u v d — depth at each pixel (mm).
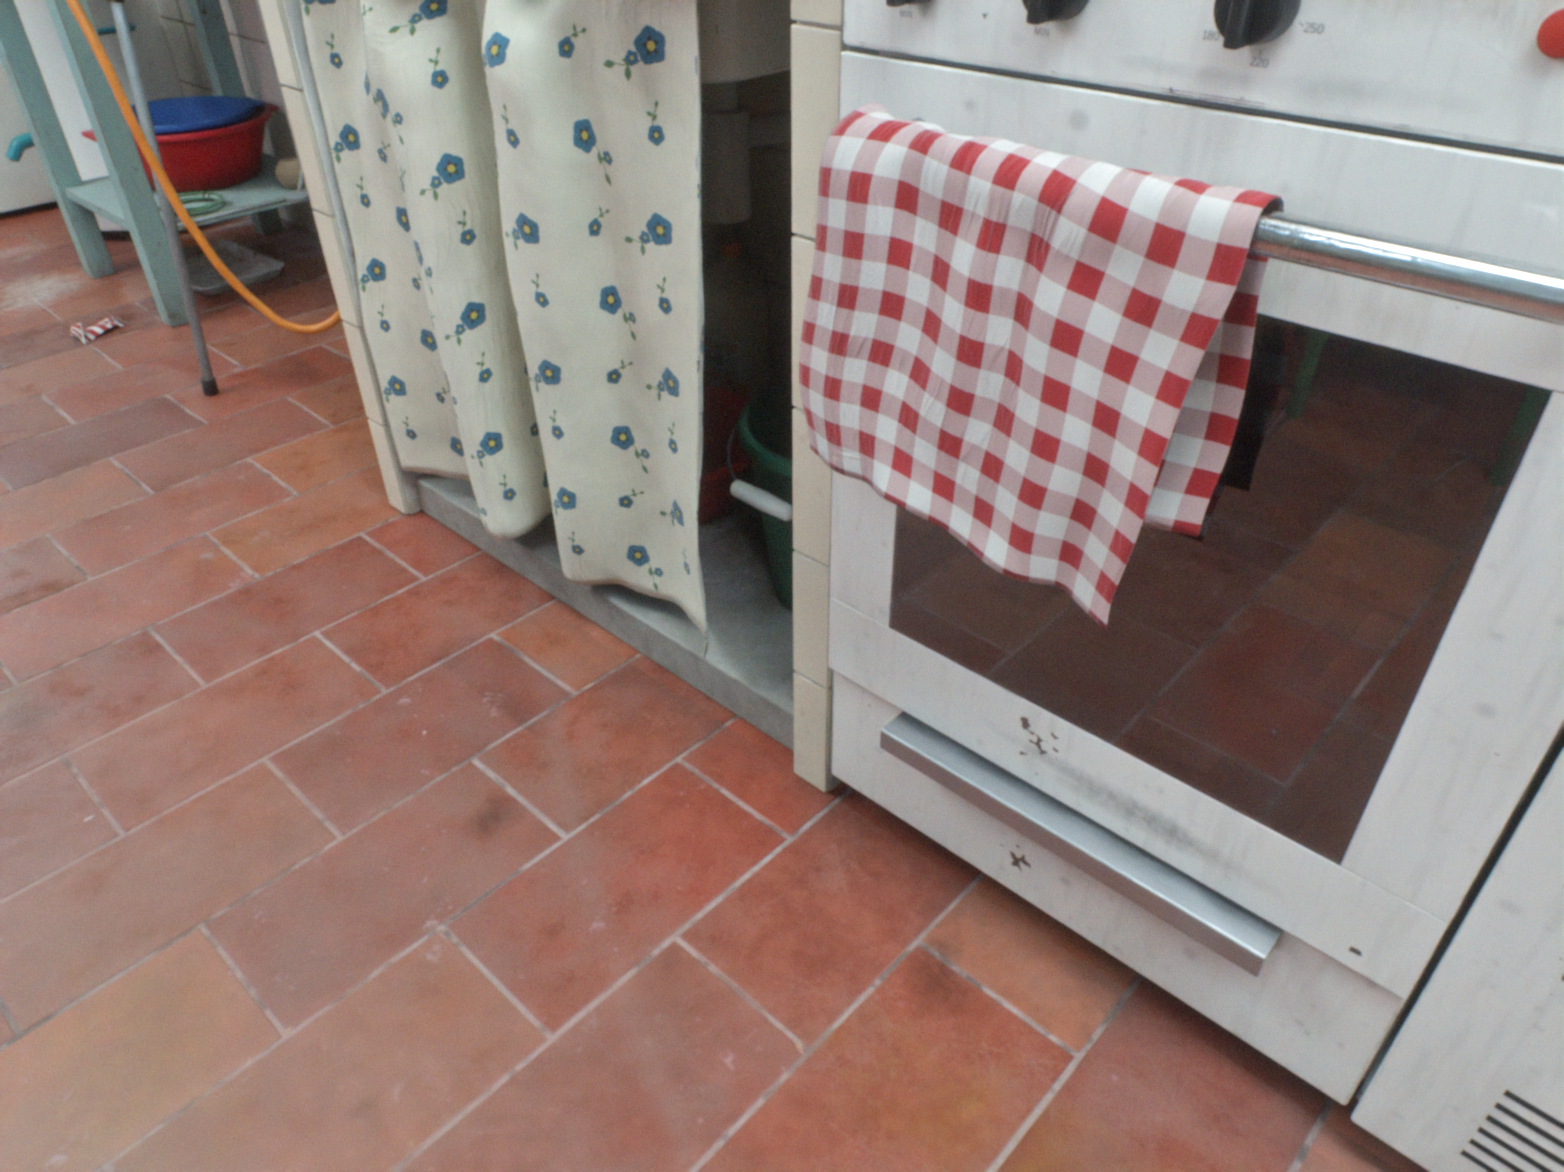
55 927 1057
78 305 2371
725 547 1475
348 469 1779
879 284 707
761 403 1310
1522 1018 699
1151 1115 898
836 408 785
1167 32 587
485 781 1210
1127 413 627
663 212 1013
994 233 633
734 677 1260
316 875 1106
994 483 720
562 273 1076
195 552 1586
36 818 1171
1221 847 810
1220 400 624
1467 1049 739
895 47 706
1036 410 664
